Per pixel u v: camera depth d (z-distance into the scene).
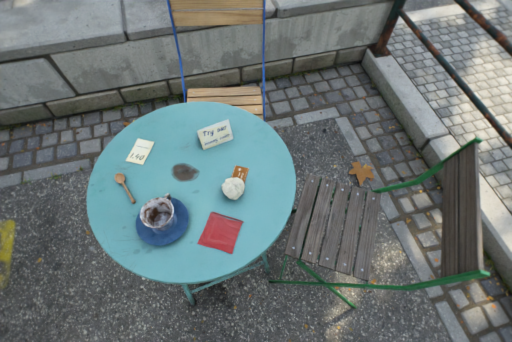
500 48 2.122
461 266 0.709
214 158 0.912
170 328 1.327
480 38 2.175
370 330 1.333
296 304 1.382
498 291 1.424
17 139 1.832
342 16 1.843
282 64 2.032
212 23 1.259
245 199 0.845
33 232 1.536
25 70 1.600
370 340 1.313
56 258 1.473
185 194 0.850
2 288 1.401
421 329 1.337
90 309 1.361
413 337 1.321
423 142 1.779
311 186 1.179
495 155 1.666
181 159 0.908
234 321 1.344
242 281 1.429
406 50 2.098
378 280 1.440
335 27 1.898
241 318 1.351
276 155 0.920
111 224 0.804
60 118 1.917
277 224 0.809
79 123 1.890
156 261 0.757
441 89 1.914
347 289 1.417
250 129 0.968
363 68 2.184
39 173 1.708
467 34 2.195
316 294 1.405
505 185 1.572
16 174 1.704
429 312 1.372
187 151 0.923
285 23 1.778
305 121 1.921
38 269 1.446
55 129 1.866
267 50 1.907
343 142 1.842
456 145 1.694
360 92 2.058
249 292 1.406
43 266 1.453
